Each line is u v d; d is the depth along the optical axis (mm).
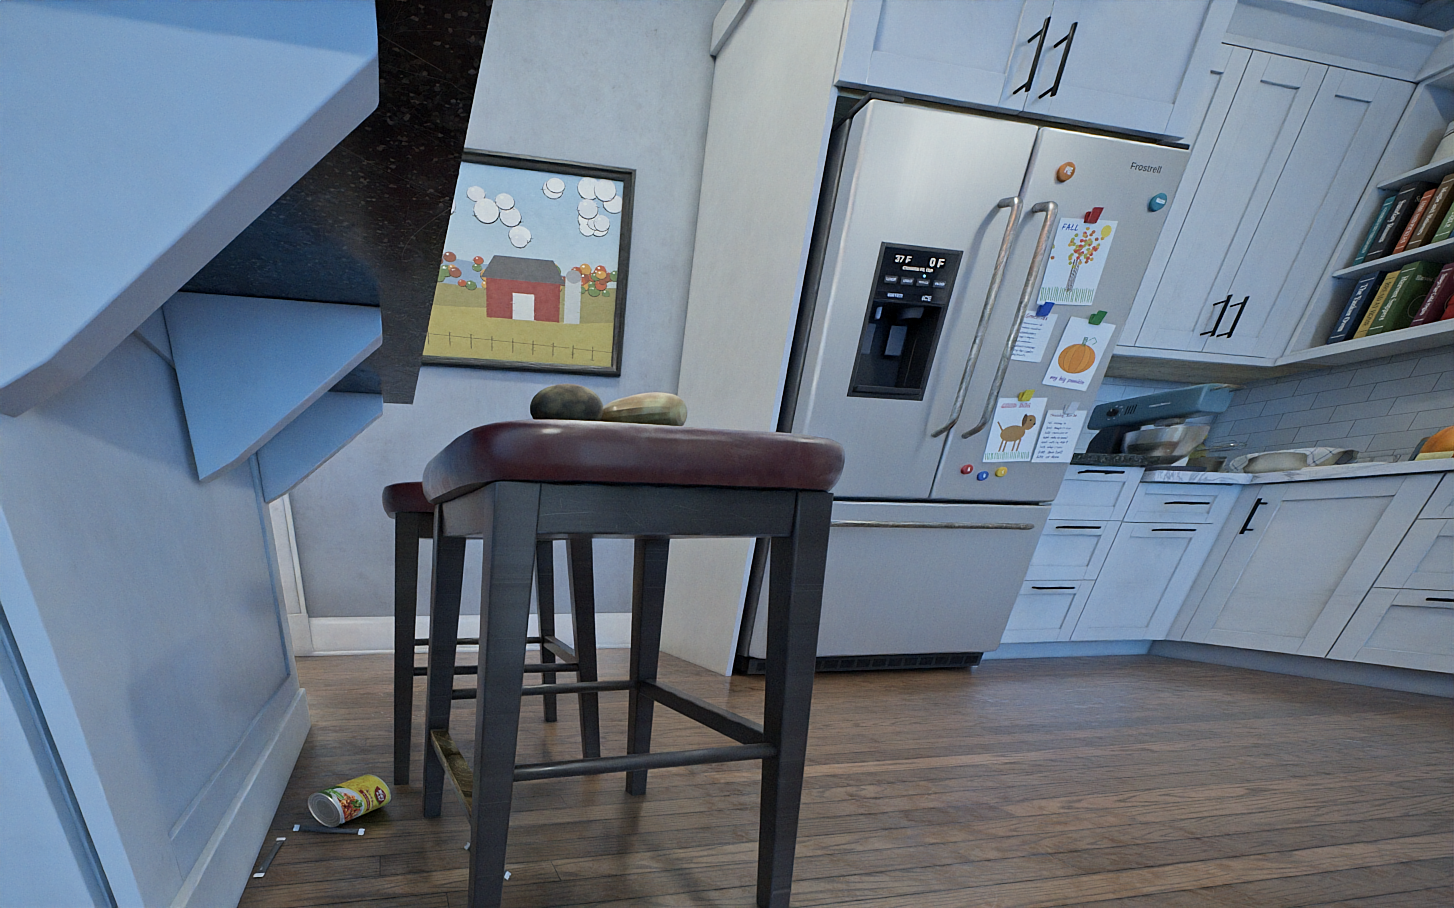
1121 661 2375
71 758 443
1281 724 1532
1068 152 1464
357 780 975
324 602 2319
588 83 1790
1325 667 2061
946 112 1382
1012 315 1611
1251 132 1884
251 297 696
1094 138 1461
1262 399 2520
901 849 885
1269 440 2511
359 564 2281
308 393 748
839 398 1624
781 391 1677
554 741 1362
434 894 764
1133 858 864
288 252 591
